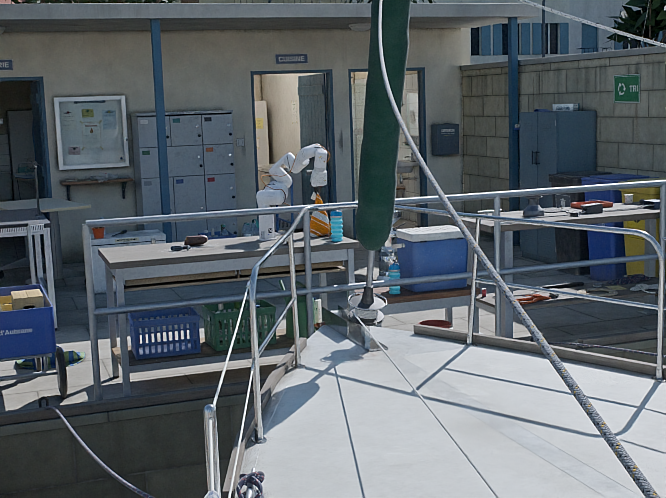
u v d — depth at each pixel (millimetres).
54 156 10645
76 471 5441
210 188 10799
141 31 10777
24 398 5777
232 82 11190
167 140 10572
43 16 9007
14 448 5311
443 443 3471
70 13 9082
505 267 6399
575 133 9476
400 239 6373
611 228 4201
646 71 8755
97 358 5494
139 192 10727
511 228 6331
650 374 4213
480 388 4110
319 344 4952
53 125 10598
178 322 5828
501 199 11449
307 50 11435
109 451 5488
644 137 8861
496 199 6208
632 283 7156
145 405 5533
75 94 10632
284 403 3998
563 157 9467
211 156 10756
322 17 9918
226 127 10769
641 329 6938
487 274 6253
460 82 12142
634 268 8239
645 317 7302
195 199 10759
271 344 6055
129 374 5631
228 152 10813
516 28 10703
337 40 11541
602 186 6456
